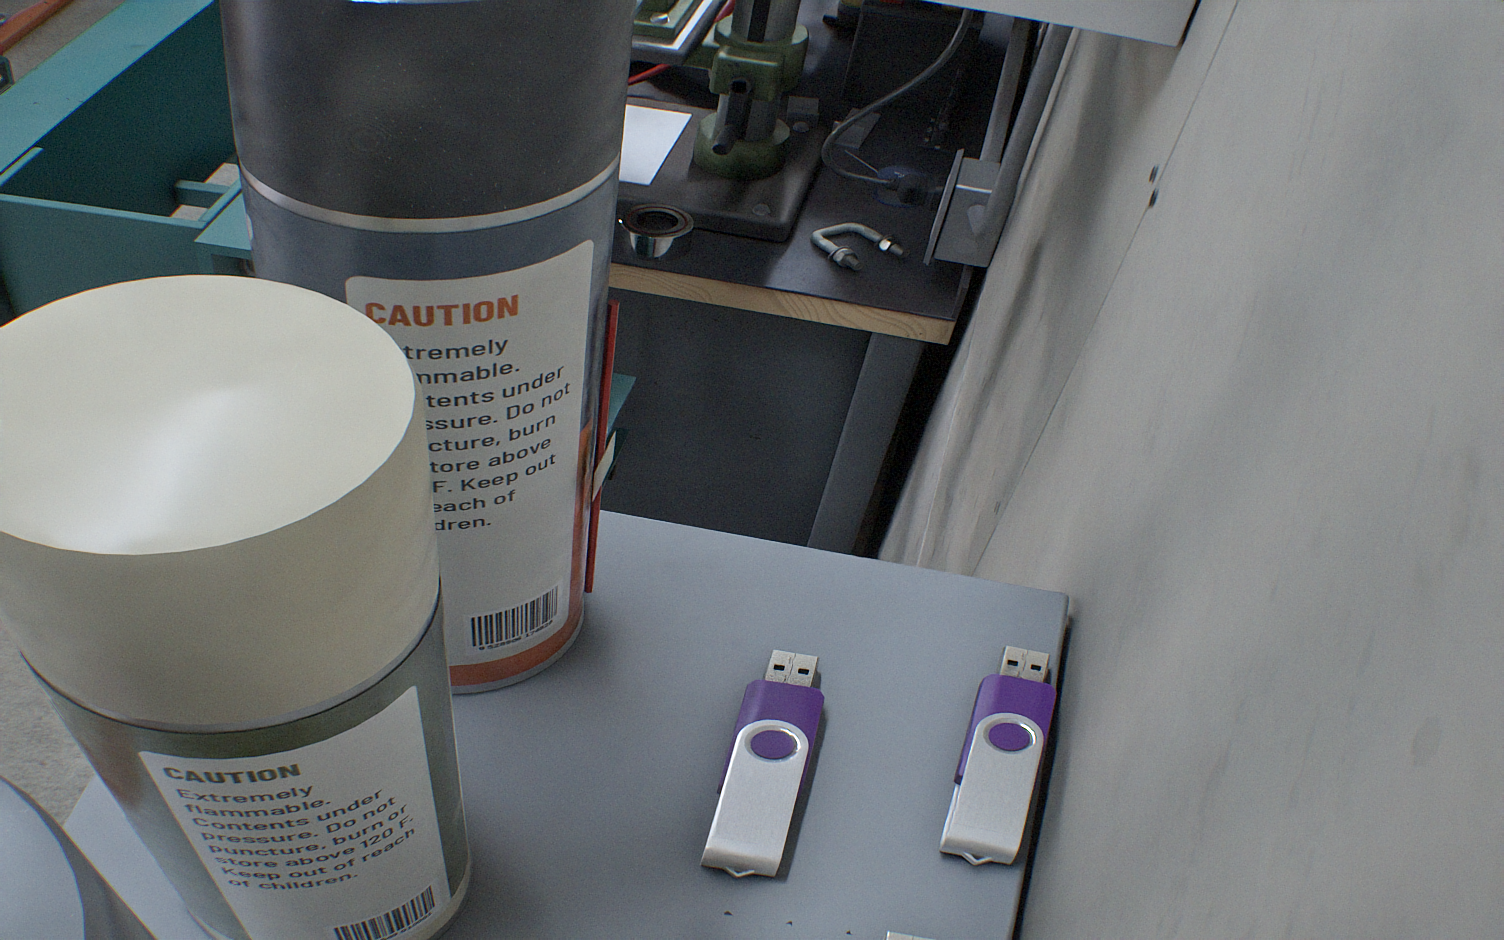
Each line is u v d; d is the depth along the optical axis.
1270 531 0.269
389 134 0.225
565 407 0.304
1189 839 0.255
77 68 0.637
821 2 1.917
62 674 0.202
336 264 0.252
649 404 1.691
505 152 0.233
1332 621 0.221
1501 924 0.138
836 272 1.471
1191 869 0.247
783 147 1.504
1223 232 0.386
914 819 0.371
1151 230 0.507
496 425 0.293
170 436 0.184
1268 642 0.249
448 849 0.301
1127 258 0.545
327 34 0.209
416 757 0.252
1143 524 0.382
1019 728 0.384
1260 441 0.294
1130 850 0.290
